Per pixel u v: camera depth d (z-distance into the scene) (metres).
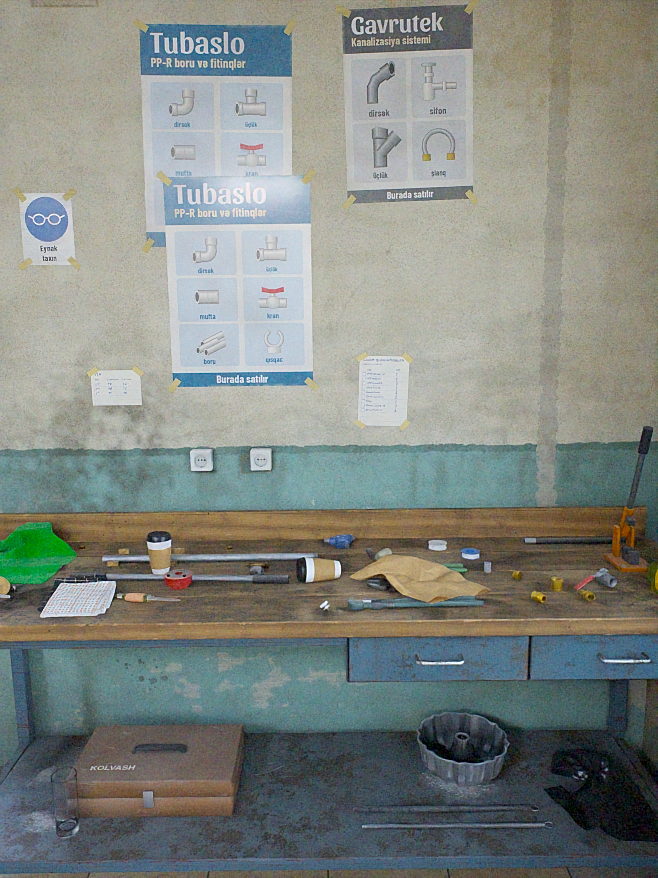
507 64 1.918
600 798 1.773
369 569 1.803
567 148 1.954
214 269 2.009
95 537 2.113
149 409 2.078
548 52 1.912
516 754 2.071
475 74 1.922
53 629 1.536
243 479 2.114
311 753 2.087
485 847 1.708
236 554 1.924
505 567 1.854
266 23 1.900
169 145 1.953
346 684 2.226
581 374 2.060
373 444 2.095
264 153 1.956
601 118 1.941
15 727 2.251
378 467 2.107
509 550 1.990
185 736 2.002
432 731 2.091
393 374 2.059
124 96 1.932
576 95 1.931
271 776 1.984
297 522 2.105
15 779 1.986
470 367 2.057
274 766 2.028
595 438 2.092
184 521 2.105
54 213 1.984
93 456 2.102
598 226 1.989
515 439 2.093
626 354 2.050
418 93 1.930
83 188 1.973
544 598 1.618
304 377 2.061
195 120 1.942
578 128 1.945
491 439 2.093
